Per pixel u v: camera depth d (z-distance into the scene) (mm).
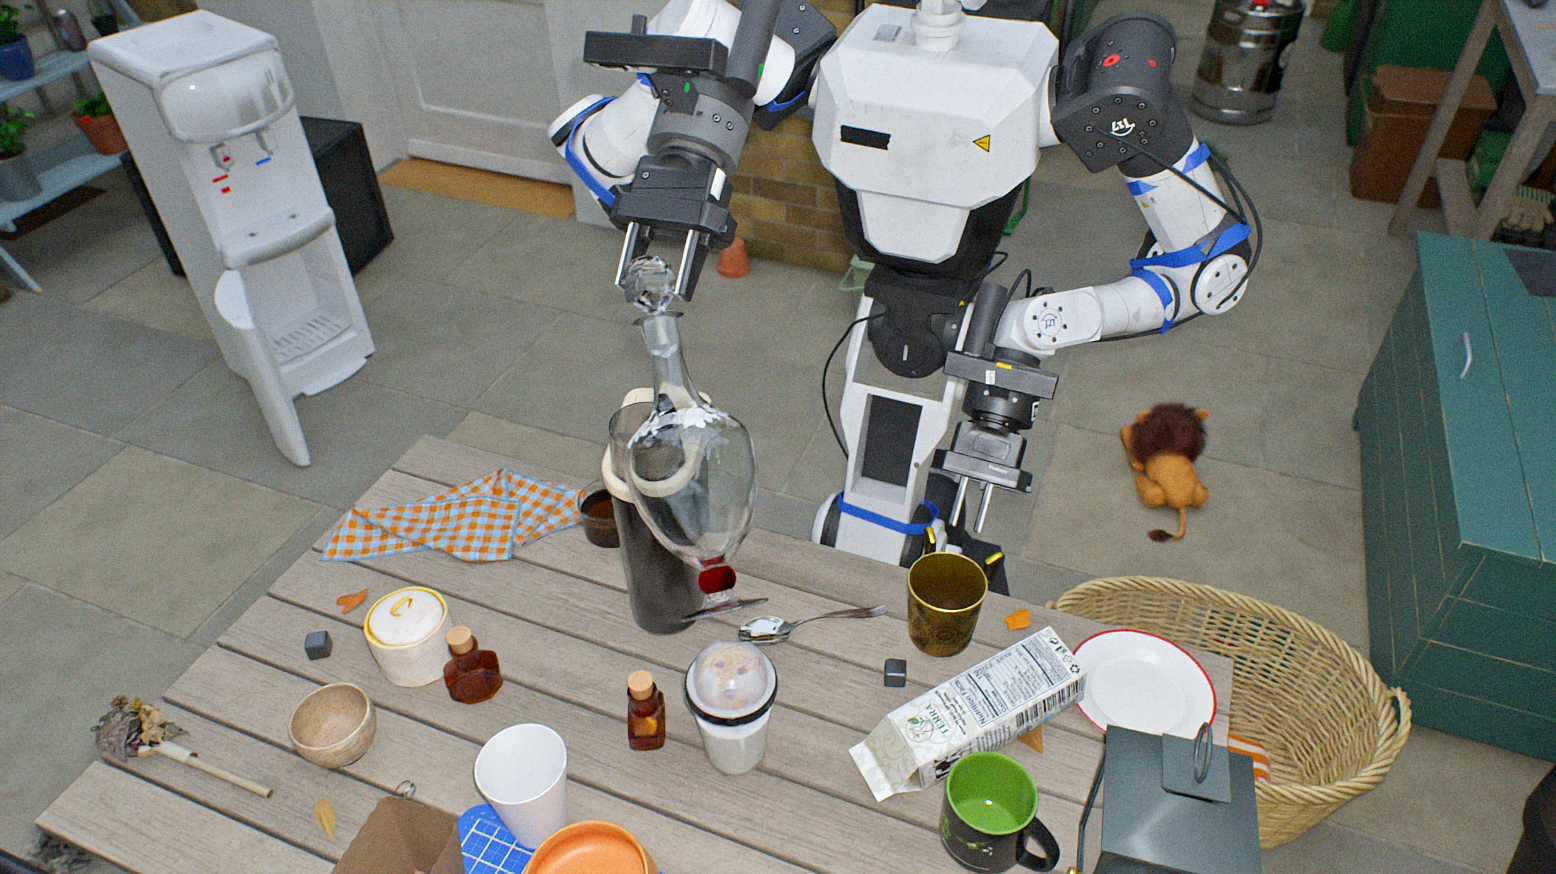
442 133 3908
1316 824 1874
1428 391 2149
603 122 1087
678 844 1083
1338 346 2996
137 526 2501
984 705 1101
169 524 2505
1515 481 1785
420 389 2900
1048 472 2607
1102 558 2378
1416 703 1945
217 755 1172
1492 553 1673
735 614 1318
